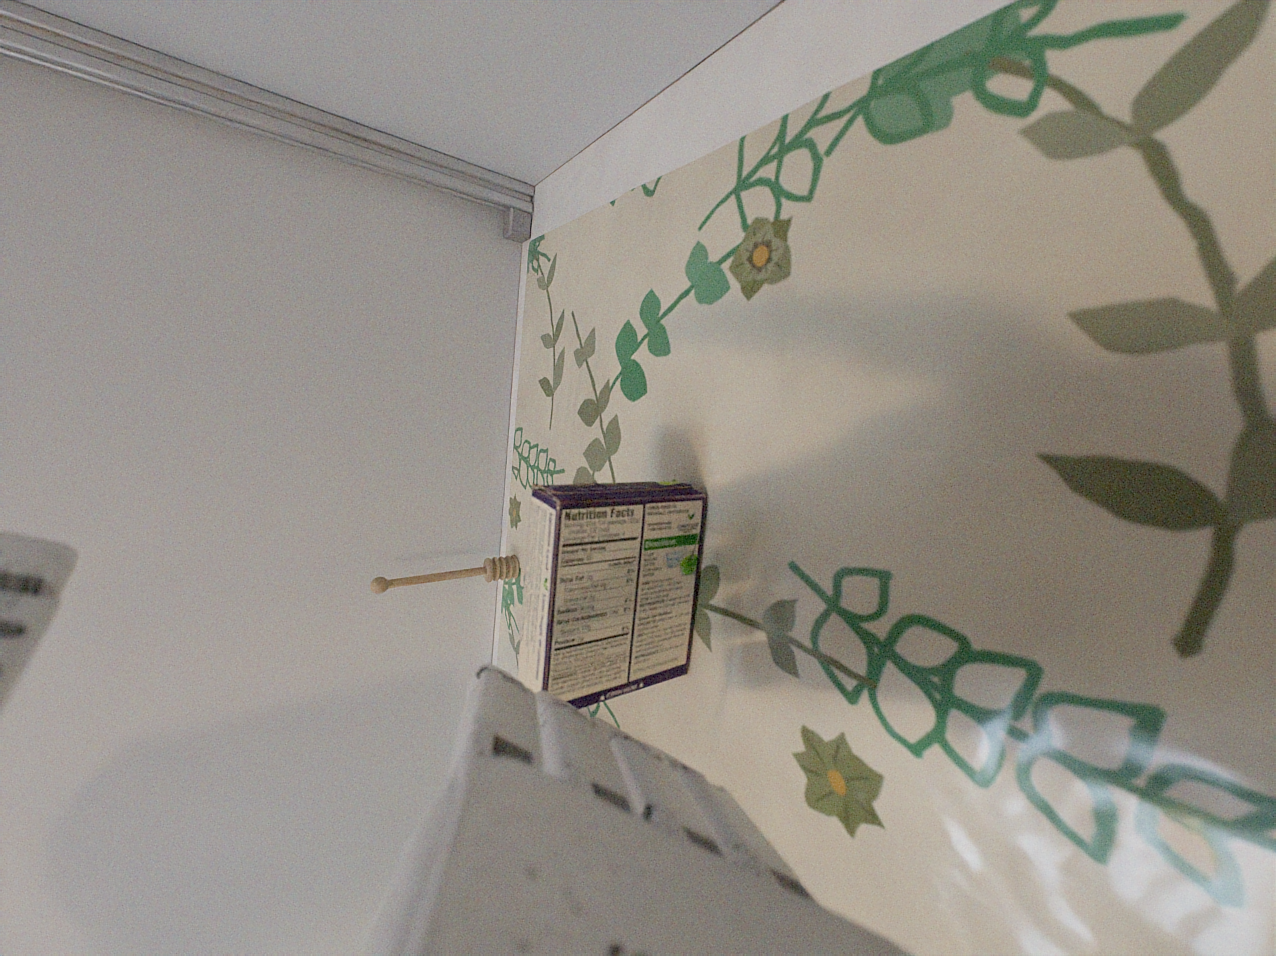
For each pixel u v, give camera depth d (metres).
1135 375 0.095
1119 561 0.097
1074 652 0.103
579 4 0.180
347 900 0.418
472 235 0.360
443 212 0.346
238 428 0.307
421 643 0.406
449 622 0.416
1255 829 0.083
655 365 0.230
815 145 0.155
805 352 0.158
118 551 0.287
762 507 0.174
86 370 0.264
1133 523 0.095
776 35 0.171
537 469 0.354
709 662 0.198
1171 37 0.091
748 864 0.089
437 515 0.391
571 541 0.164
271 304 0.303
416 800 0.435
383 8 0.194
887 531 0.136
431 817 0.060
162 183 0.265
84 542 0.278
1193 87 0.089
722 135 0.193
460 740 0.089
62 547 0.084
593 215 0.281
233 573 0.321
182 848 0.339
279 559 0.335
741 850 0.093
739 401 0.184
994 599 0.115
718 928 0.054
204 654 0.322
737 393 0.185
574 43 0.201
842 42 0.149
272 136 0.281
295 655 0.353
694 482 0.206
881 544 0.138
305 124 0.282
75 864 0.307
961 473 0.121
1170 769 0.091
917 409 0.130
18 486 0.259
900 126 0.133
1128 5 0.096
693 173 0.207
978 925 0.118
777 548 0.168
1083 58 0.102
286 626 0.346
